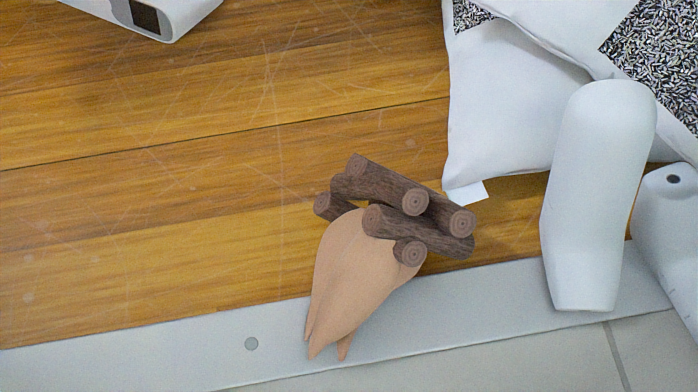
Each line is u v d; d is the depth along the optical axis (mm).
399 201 429
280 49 558
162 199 512
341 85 544
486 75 495
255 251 495
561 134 414
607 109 384
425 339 465
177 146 528
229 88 546
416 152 520
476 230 496
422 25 563
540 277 479
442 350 465
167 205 510
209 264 493
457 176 486
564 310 465
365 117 533
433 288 478
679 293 458
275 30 565
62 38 569
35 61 561
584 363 459
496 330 466
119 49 563
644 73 428
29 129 538
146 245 499
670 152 484
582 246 443
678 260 457
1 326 480
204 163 522
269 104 540
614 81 390
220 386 458
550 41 446
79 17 576
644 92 388
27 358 469
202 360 465
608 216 426
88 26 572
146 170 522
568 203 429
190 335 471
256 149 525
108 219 508
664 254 461
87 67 557
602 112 384
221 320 474
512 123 481
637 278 477
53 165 526
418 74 546
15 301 487
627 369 457
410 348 463
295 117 535
